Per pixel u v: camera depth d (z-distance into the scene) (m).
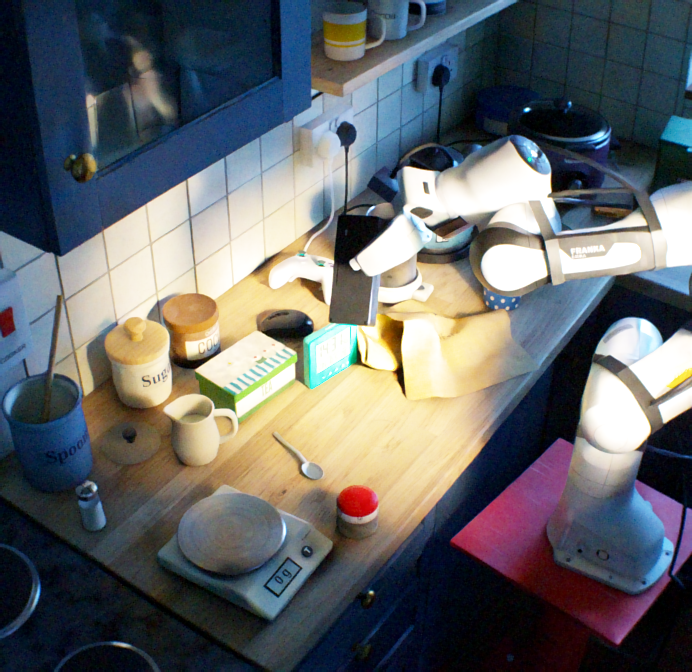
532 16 2.504
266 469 1.568
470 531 1.646
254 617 1.335
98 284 1.630
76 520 1.472
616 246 1.221
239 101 1.303
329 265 1.954
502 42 2.598
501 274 1.270
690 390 1.330
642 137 2.500
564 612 1.506
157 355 1.619
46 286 1.527
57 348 1.597
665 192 1.244
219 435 1.580
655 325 2.094
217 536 1.392
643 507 1.555
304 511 1.497
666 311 2.059
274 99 1.366
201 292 1.888
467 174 1.326
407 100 2.303
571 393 2.226
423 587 1.802
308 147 1.982
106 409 1.678
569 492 1.559
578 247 1.234
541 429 2.141
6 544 1.429
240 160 1.843
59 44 1.001
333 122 1.992
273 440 1.622
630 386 1.341
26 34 0.957
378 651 1.721
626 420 1.328
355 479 1.552
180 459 1.569
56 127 1.043
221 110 1.279
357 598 1.507
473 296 1.951
